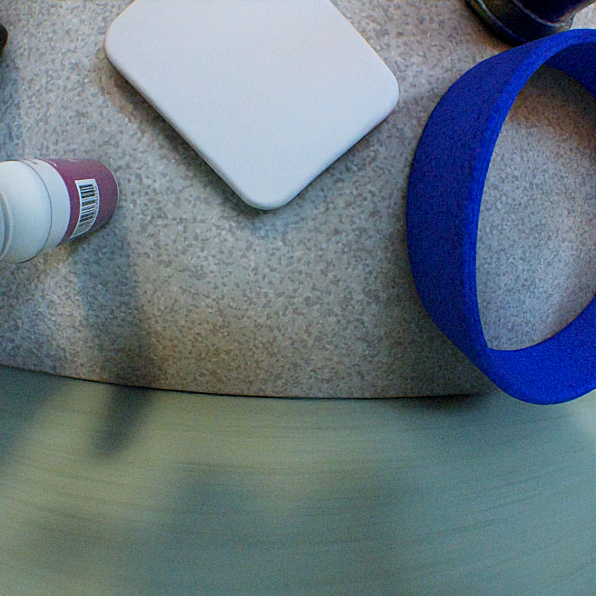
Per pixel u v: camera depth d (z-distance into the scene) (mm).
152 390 166
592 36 83
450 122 114
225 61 109
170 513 102
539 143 147
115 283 143
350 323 166
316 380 174
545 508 112
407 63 128
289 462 136
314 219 146
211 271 148
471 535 103
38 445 112
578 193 160
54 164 86
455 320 125
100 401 149
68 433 124
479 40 126
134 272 143
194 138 118
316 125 122
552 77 135
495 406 189
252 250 147
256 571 87
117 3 102
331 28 110
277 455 139
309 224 147
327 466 136
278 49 110
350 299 161
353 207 147
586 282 182
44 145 117
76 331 147
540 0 95
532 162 150
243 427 153
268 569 88
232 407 166
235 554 92
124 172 128
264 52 110
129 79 107
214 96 114
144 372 160
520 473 134
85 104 115
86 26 103
